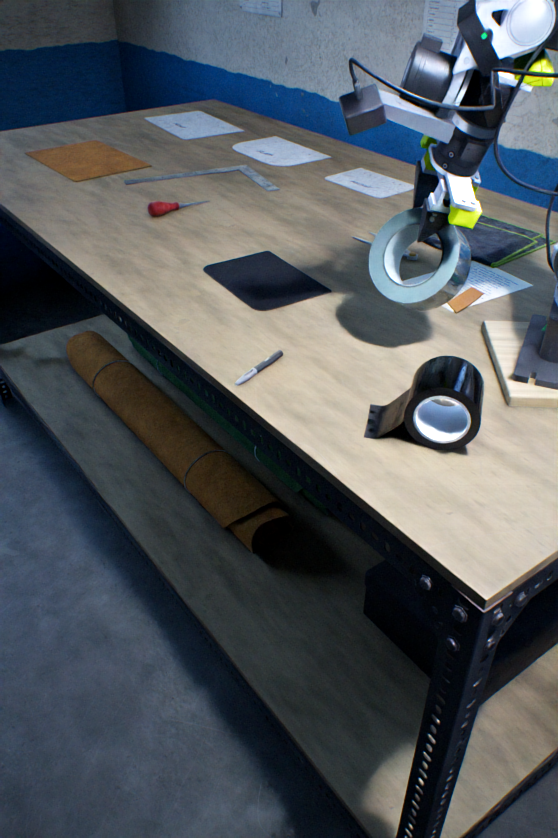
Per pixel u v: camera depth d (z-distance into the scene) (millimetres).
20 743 1376
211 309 1074
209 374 925
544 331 966
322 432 821
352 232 1330
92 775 1325
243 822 1256
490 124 749
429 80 729
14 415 2269
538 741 1168
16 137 1887
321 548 1522
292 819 1261
